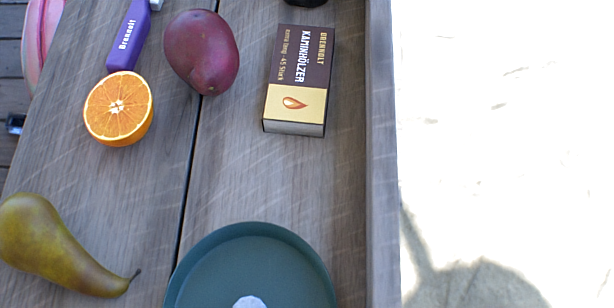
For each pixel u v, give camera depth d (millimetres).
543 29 1676
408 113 1524
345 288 467
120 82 531
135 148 533
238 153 530
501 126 1505
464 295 1284
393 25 1676
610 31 1677
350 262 478
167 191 511
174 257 485
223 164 524
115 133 505
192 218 498
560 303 1272
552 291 1286
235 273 470
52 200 507
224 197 508
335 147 532
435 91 1563
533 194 1408
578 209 1384
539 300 1277
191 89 566
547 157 1458
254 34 601
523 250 1337
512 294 1285
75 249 444
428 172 1442
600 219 1370
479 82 1577
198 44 510
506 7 1717
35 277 470
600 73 1597
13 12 1730
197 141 537
